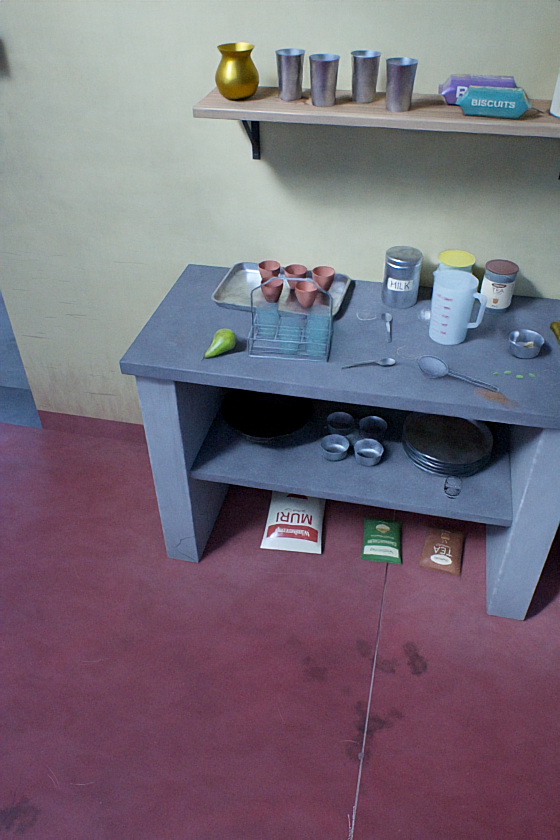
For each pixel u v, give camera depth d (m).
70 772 1.729
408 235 1.919
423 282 1.999
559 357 1.712
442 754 1.753
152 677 1.926
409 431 2.037
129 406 2.581
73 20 1.759
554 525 1.782
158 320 1.871
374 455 2.032
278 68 1.608
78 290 2.294
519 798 1.669
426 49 1.623
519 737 1.784
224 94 1.635
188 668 1.946
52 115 1.931
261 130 1.828
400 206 1.873
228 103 1.632
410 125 1.529
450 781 1.702
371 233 1.940
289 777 1.713
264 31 1.676
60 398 2.637
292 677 1.921
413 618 2.065
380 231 1.930
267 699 1.872
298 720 1.826
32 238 2.205
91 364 2.490
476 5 1.546
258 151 1.859
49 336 2.451
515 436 1.981
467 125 1.503
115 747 1.776
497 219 1.836
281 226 1.987
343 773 1.719
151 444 1.929
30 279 2.310
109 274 2.226
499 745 1.769
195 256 2.113
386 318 1.862
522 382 1.634
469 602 2.106
